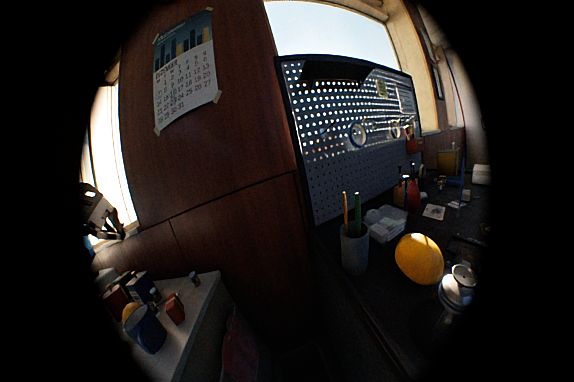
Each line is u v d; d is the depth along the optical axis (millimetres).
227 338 235
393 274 151
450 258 92
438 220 175
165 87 265
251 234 416
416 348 51
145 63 212
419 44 413
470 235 86
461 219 125
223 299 355
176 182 338
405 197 226
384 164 410
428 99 563
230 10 251
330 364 420
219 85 315
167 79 260
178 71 266
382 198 415
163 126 291
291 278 477
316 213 385
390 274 155
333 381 333
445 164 291
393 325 89
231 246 410
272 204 412
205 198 368
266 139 375
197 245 386
